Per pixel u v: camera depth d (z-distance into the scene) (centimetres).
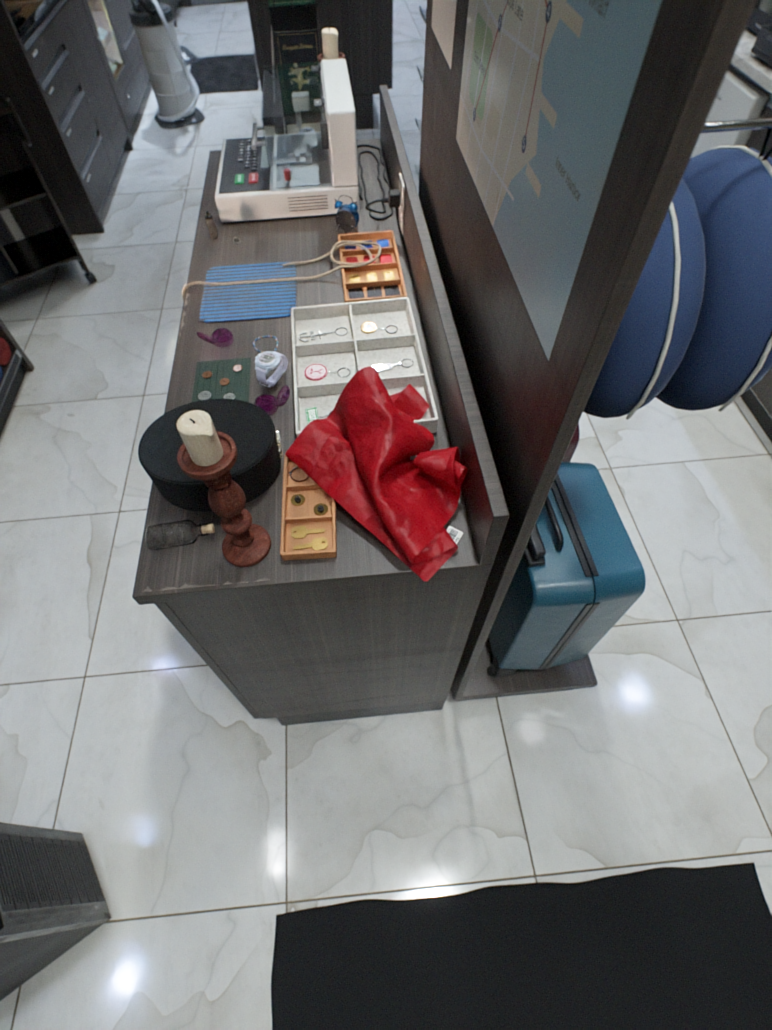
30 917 100.9
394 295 119.7
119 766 150.4
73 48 293.4
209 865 136.6
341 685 127.6
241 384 105.8
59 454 216.4
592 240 46.5
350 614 93.4
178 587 81.2
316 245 133.3
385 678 126.1
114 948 127.9
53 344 255.8
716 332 52.3
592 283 47.2
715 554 182.1
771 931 125.7
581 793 143.2
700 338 54.0
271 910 131.1
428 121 112.1
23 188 249.8
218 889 133.8
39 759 152.1
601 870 133.6
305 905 131.4
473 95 77.9
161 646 169.7
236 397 103.8
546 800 142.5
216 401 91.6
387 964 124.4
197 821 142.2
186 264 290.6
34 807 145.3
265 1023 119.7
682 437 211.6
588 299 48.2
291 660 110.2
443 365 95.9
